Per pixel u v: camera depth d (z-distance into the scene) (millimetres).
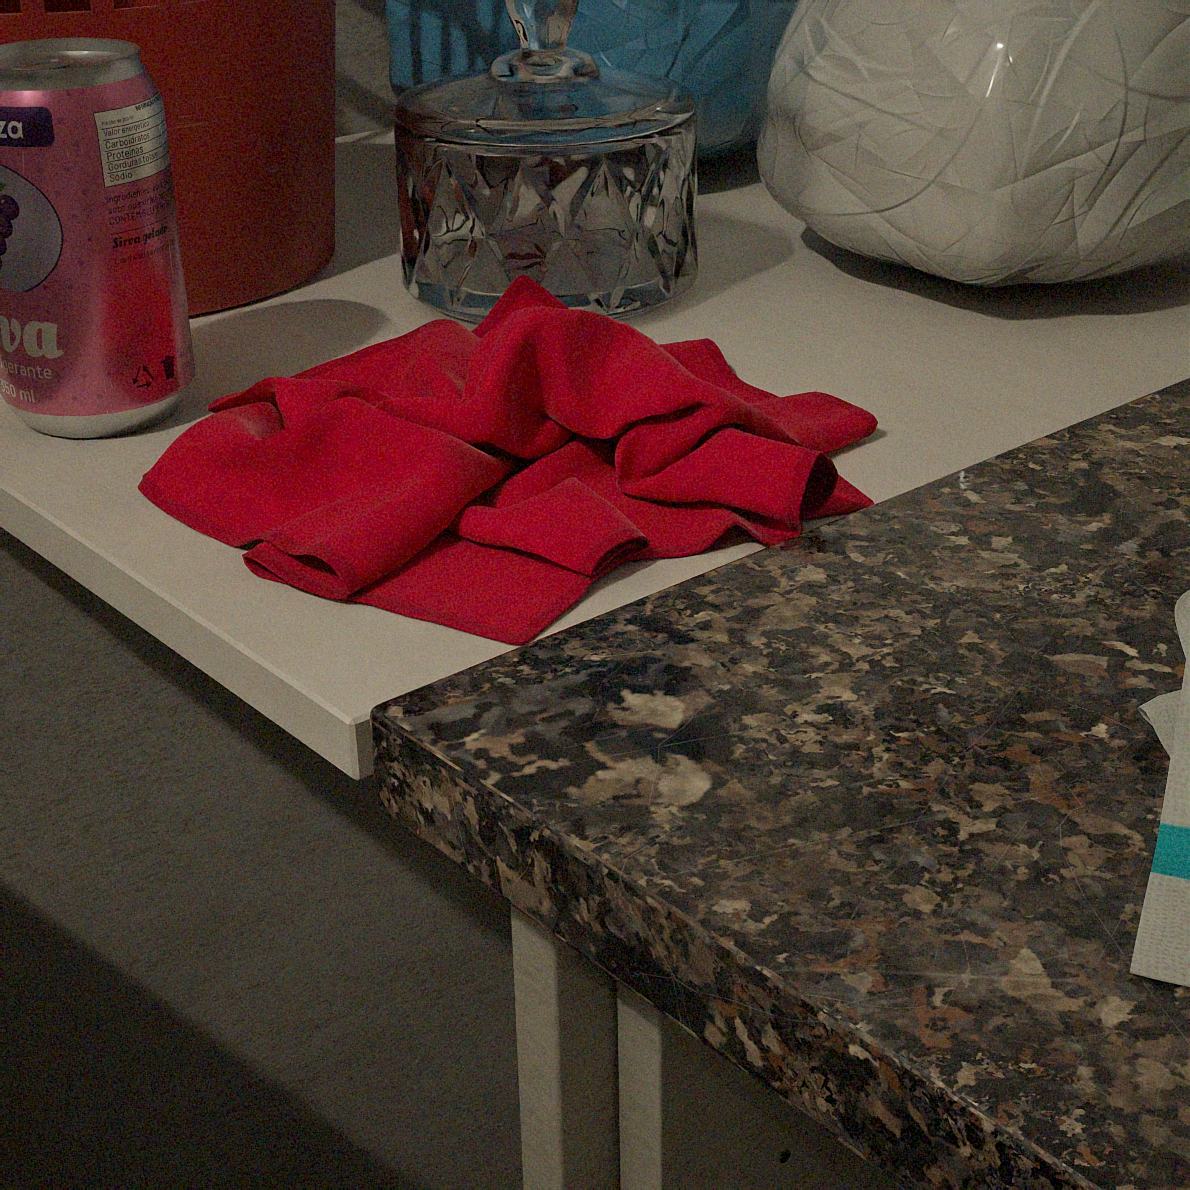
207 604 525
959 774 421
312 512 553
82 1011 1125
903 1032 343
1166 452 584
